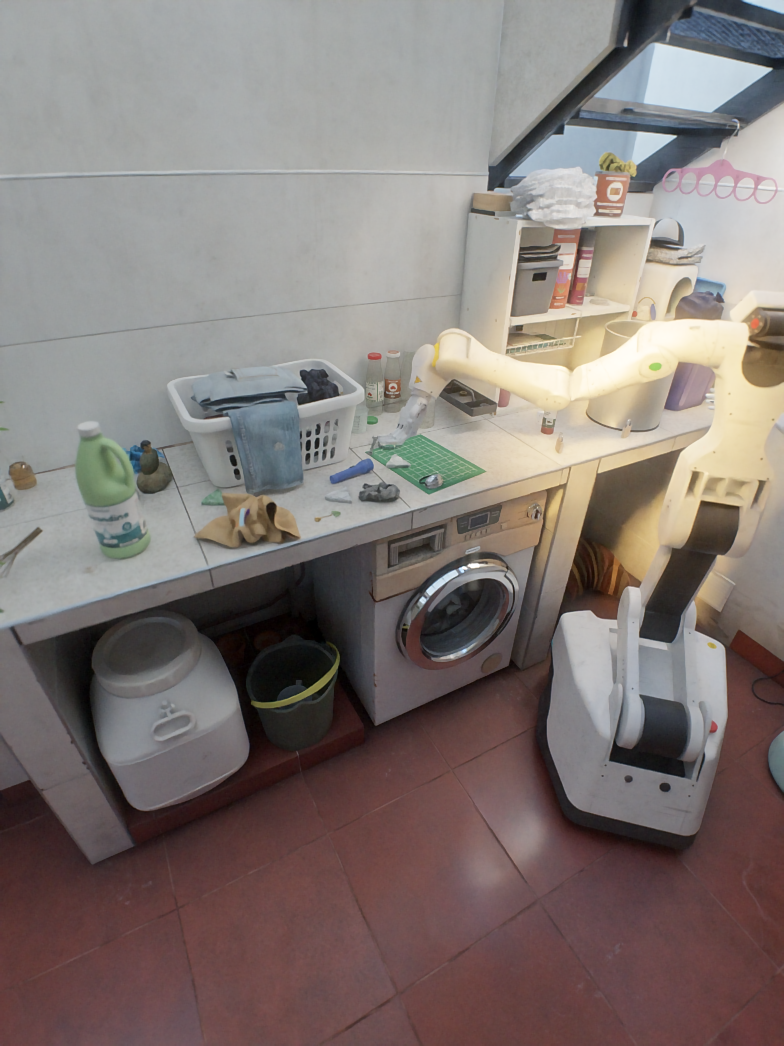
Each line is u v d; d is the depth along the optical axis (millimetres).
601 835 1623
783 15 1186
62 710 1213
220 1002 1271
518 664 2155
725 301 1910
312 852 1570
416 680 1878
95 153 1209
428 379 1358
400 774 1780
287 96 1329
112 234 1303
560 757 1668
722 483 1322
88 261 1308
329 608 2032
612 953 1370
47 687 1148
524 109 1487
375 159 1508
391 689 1833
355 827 1634
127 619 1468
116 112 1188
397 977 1324
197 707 1392
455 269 1804
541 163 2761
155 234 1347
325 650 1783
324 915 1435
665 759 1502
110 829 1474
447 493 1460
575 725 1617
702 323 1187
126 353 1460
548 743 1745
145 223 1325
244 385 1397
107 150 1217
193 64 1207
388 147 1507
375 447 1676
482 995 1295
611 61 1266
